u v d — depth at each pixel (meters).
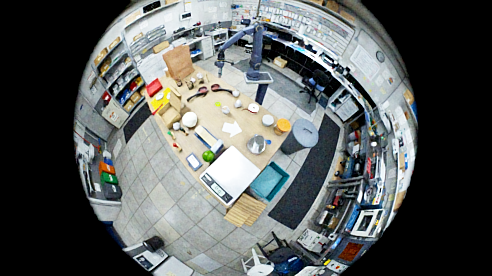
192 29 1.817
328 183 1.439
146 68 1.394
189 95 0.875
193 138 0.709
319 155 1.671
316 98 2.198
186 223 1.012
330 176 1.499
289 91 2.301
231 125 0.778
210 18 1.854
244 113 0.833
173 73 0.842
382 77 0.689
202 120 0.776
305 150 1.698
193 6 1.159
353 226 0.402
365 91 1.382
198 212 1.136
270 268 0.460
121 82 1.088
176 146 0.619
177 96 0.666
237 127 0.775
